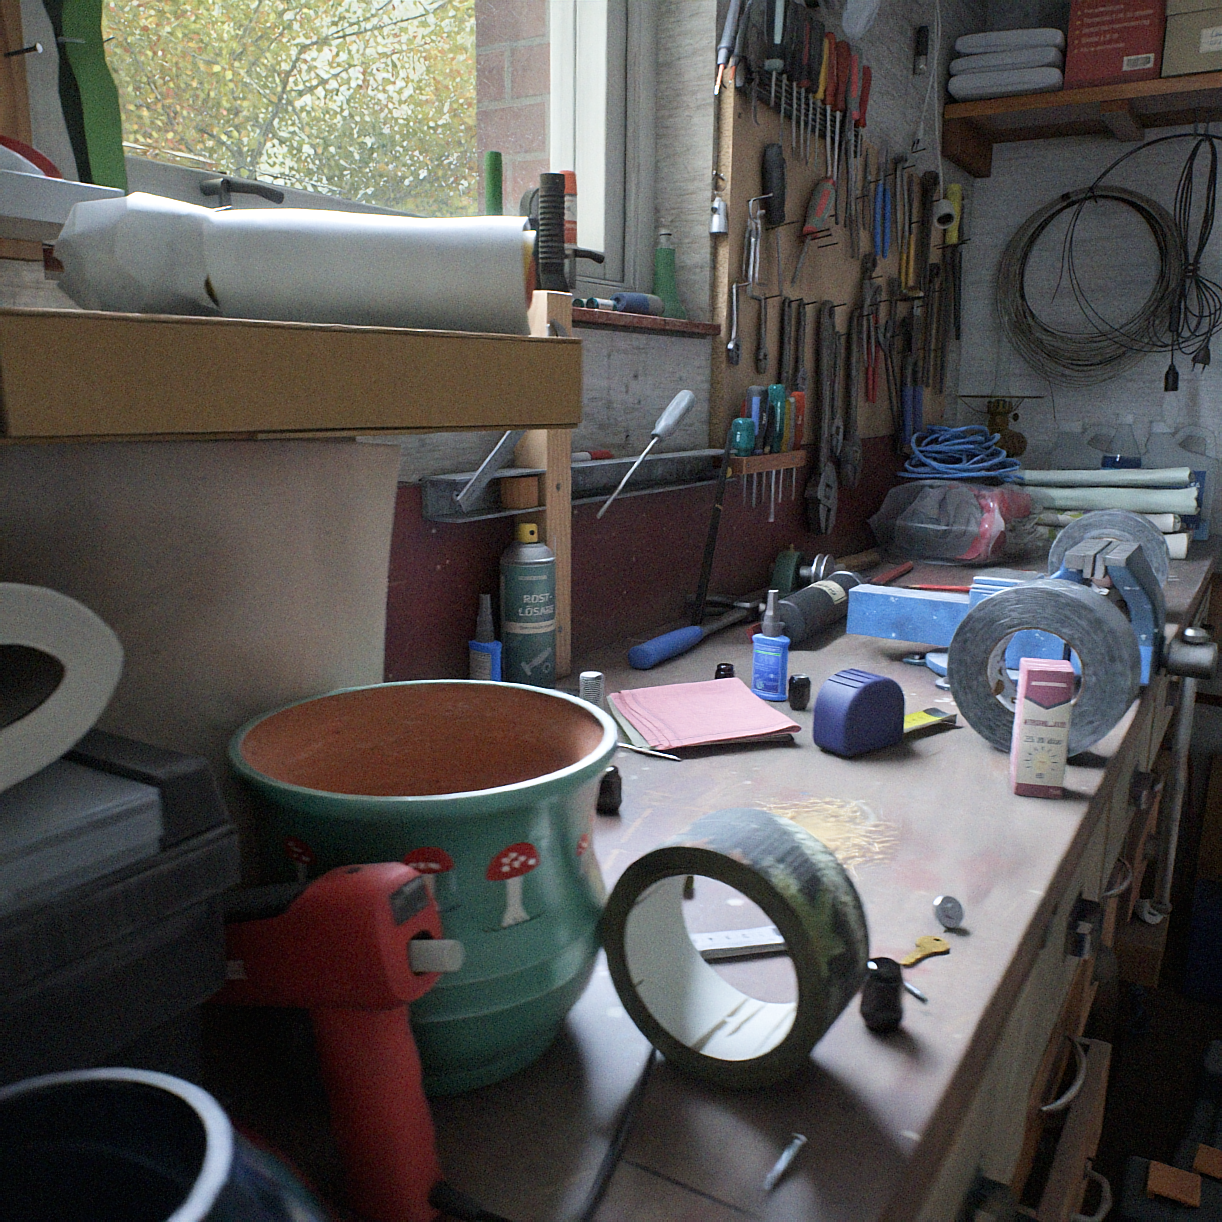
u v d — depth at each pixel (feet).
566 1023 1.751
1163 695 5.084
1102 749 3.121
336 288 1.918
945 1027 1.753
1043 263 8.113
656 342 4.489
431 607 3.368
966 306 8.453
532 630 3.488
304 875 1.477
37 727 1.079
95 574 1.679
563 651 3.784
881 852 2.411
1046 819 2.608
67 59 2.269
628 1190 1.390
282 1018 1.367
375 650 2.113
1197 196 7.529
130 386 1.321
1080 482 6.856
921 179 6.953
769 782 2.828
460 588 3.478
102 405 1.301
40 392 1.248
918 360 6.929
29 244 2.211
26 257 2.209
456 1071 1.544
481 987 1.475
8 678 1.127
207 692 1.772
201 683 1.765
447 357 1.666
